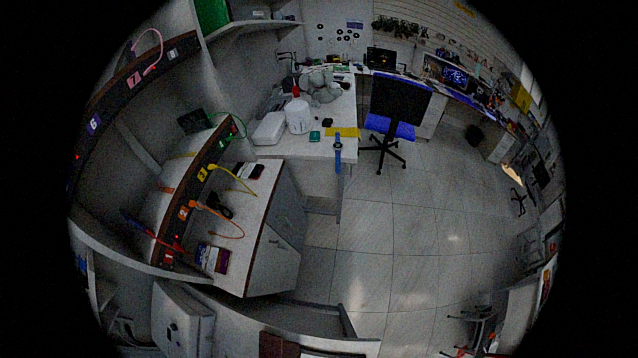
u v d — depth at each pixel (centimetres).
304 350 23.8
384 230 116.3
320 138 62.2
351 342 24.8
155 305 19.2
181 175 27.2
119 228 16.1
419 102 69.9
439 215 115.4
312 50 137.1
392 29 85.7
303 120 58.4
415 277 94.4
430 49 88.6
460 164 141.5
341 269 105.7
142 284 21.2
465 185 126.5
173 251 24.2
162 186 26.9
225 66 44.8
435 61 100.3
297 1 66.1
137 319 12.6
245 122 73.9
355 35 108.6
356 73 110.8
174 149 34.9
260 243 45.9
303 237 106.4
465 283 80.2
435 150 154.7
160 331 15.2
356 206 129.0
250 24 26.1
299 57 123.7
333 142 60.3
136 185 22.6
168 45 8.2
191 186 29.8
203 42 16.5
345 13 81.6
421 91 62.6
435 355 53.6
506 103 70.3
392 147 159.8
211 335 23.8
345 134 62.0
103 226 9.5
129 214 18.4
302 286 101.9
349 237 116.8
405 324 77.5
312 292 99.2
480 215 106.5
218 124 35.8
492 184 121.2
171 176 28.0
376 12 69.8
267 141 60.9
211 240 44.3
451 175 134.8
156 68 9.6
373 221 121.0
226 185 55.2
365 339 25.7
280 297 82.7
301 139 63.1
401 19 67.6
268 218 50.5
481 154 147.1
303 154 58.4
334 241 116.5
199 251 41.4
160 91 21.4
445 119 172.3
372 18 80.3
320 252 113.4
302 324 45.9
